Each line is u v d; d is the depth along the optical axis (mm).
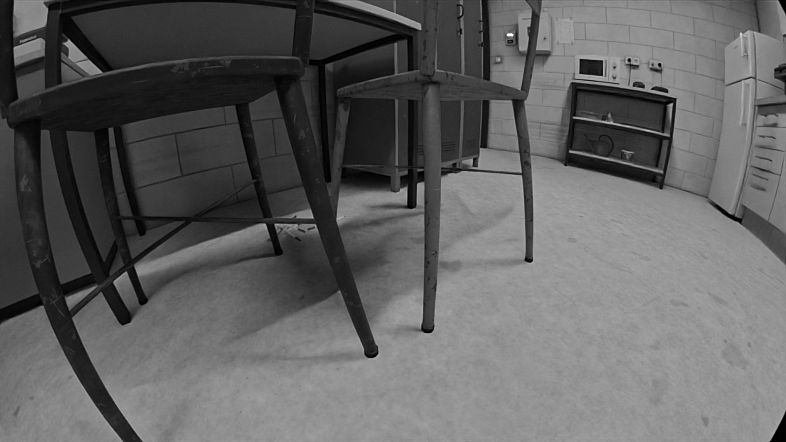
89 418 157
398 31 742
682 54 1066
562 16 1855
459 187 1343
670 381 209
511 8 2217
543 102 2392
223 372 332
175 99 256
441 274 614
